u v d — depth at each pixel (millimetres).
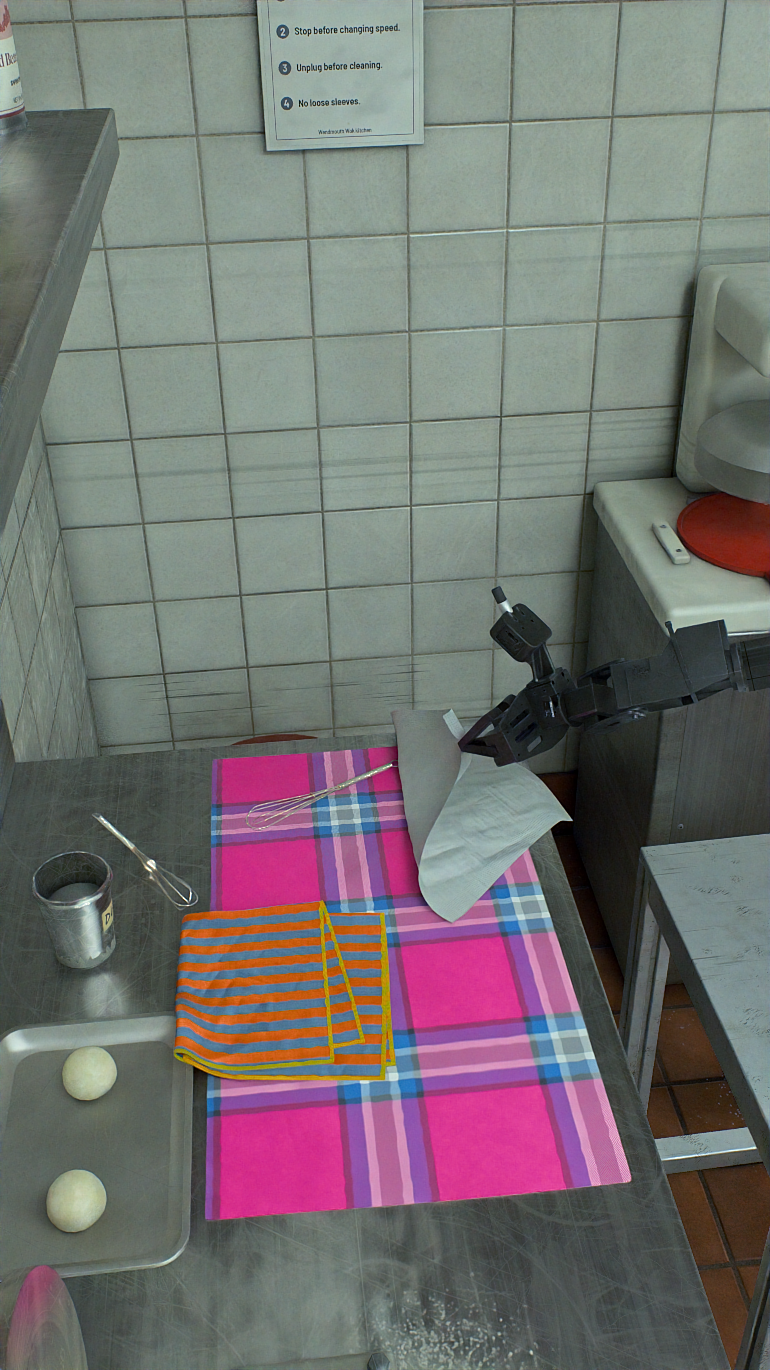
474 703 2433
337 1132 1066
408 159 1878
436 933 1256
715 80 1862
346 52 1775
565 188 1925
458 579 2279
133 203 1872
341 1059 1127
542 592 2312
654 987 1613
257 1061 1124
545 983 1198
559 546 2264
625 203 1946
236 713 2388
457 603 2306
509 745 1223
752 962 1371
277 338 2005
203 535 2179
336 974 1209
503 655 2379
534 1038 1144
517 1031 1151
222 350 2006
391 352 2036
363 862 1344
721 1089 2086
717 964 1370
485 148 1881
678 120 1888
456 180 1902
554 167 1906
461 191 1911
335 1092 1100
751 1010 1316
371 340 2022
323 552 2221
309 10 1742
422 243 1947
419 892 1305
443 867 1333
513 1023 1159
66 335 1967
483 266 1976
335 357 2031
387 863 1342
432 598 2295
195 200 1878
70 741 2074
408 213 1921
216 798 1440
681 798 2007
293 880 1325
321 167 1872
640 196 1943
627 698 1195
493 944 1242
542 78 1836
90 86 1781
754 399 2017
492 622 2337
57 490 2106
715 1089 2086
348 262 1951
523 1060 1124
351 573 2250
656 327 2060
